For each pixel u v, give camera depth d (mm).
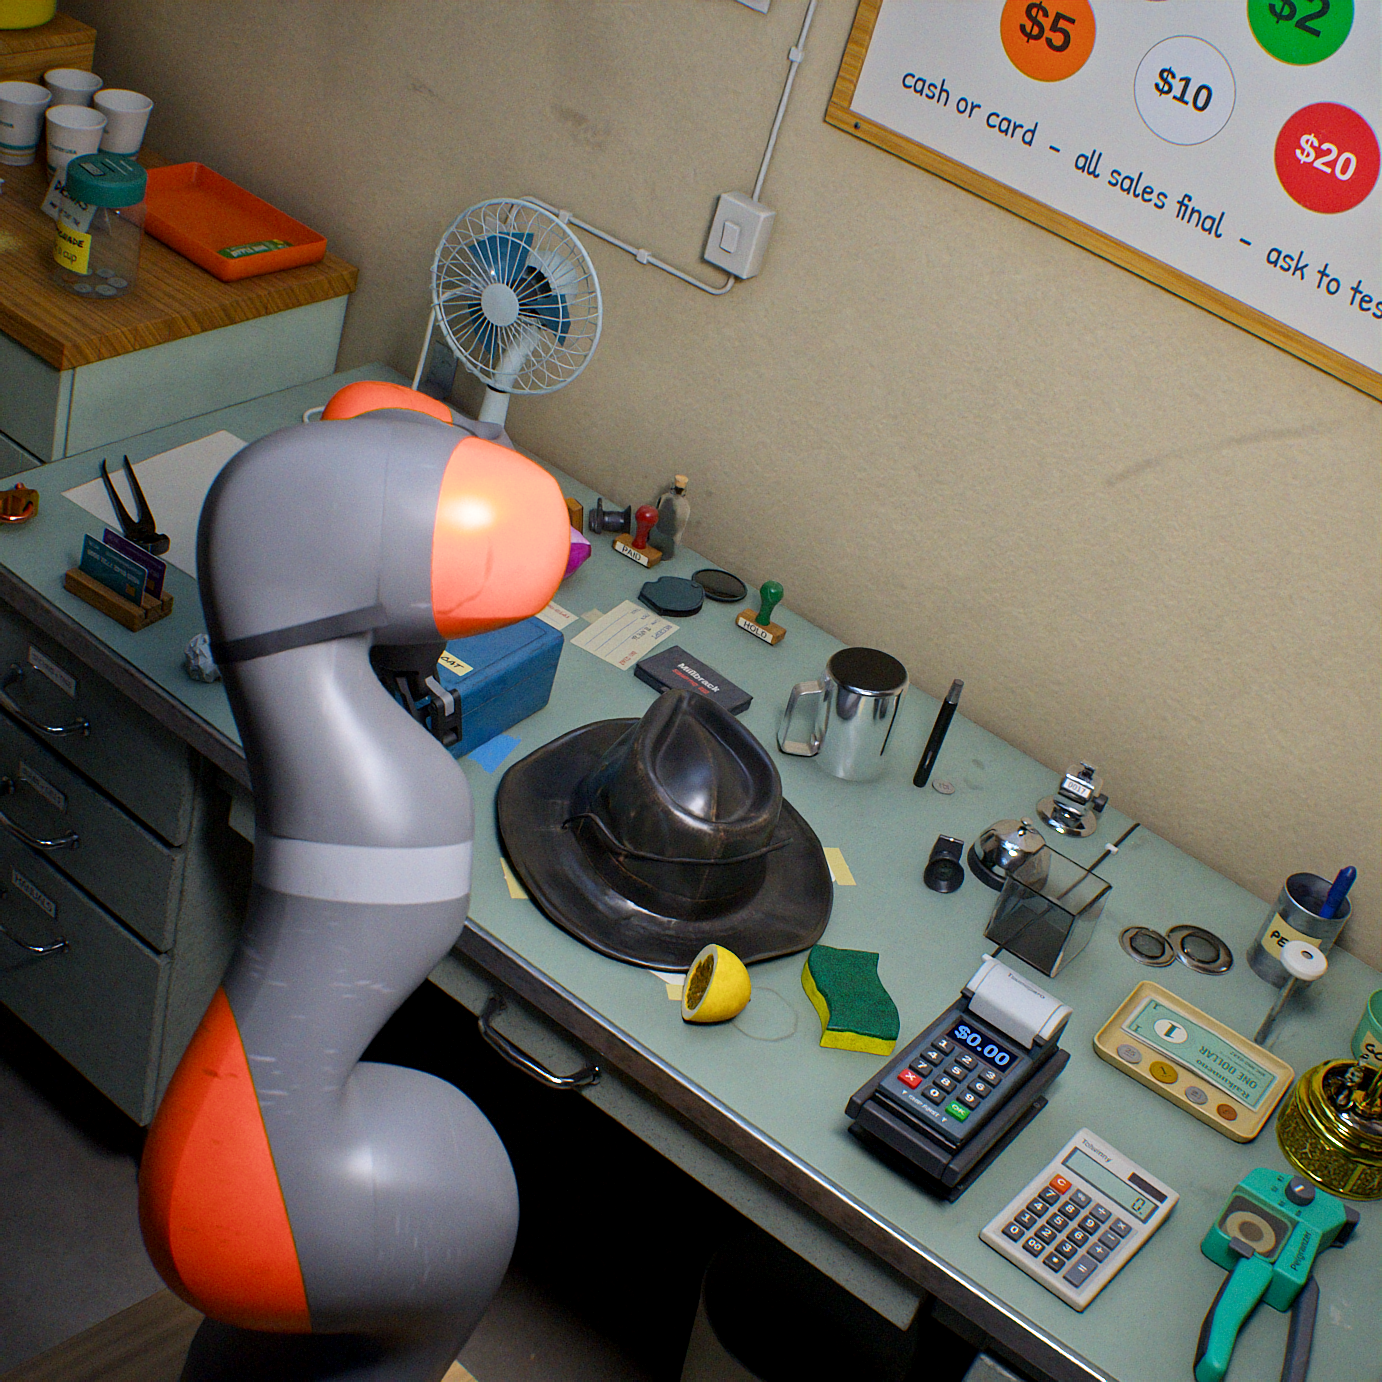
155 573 1996
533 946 1764
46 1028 2282
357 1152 1203
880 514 2262
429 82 2428
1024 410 2116
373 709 1208
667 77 2232
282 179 2623
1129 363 2029
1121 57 1915
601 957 1776
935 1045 1656
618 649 2187
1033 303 2069
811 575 2343
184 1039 2203
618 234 2342
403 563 1179
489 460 1208
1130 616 2123
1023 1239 1605
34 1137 2386
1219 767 2119
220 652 1199
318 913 1191
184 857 2030
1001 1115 1646
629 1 2226
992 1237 1601
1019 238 2053
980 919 1964
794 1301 2297
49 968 2233
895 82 2064
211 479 2257
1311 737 2046
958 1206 1637
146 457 2260
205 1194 1182
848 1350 2280
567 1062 1773
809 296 2221
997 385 2124
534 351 2472
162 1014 2147
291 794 1194
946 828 2075
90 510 2141
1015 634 2212
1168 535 2067
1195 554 2056
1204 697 2103
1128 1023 1881
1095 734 2194
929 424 2188
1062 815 2130
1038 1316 1558
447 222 2484
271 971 1198
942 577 2242
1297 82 1824
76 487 2171
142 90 2724
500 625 1231
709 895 1823
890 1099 1618
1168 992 1919
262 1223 1180
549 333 2449
